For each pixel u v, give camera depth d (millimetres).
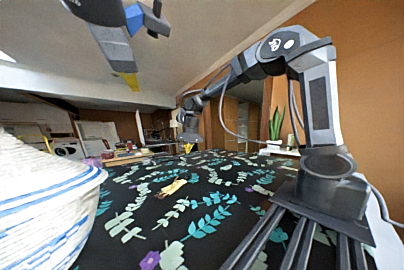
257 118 3391
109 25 127
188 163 566
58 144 3122
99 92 1949
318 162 174
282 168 455
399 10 567
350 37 692
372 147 707
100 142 4012
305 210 194
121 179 393
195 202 254
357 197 164
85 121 3363
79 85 1792
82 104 3407
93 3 108
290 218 201
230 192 290
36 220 87
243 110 2960
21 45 1131
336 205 181
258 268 130
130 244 162
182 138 445
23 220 76
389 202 697
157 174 430
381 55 626
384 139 669
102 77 1818
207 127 2037
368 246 150
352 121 748
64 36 1042
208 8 840
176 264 136
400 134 627
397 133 634
